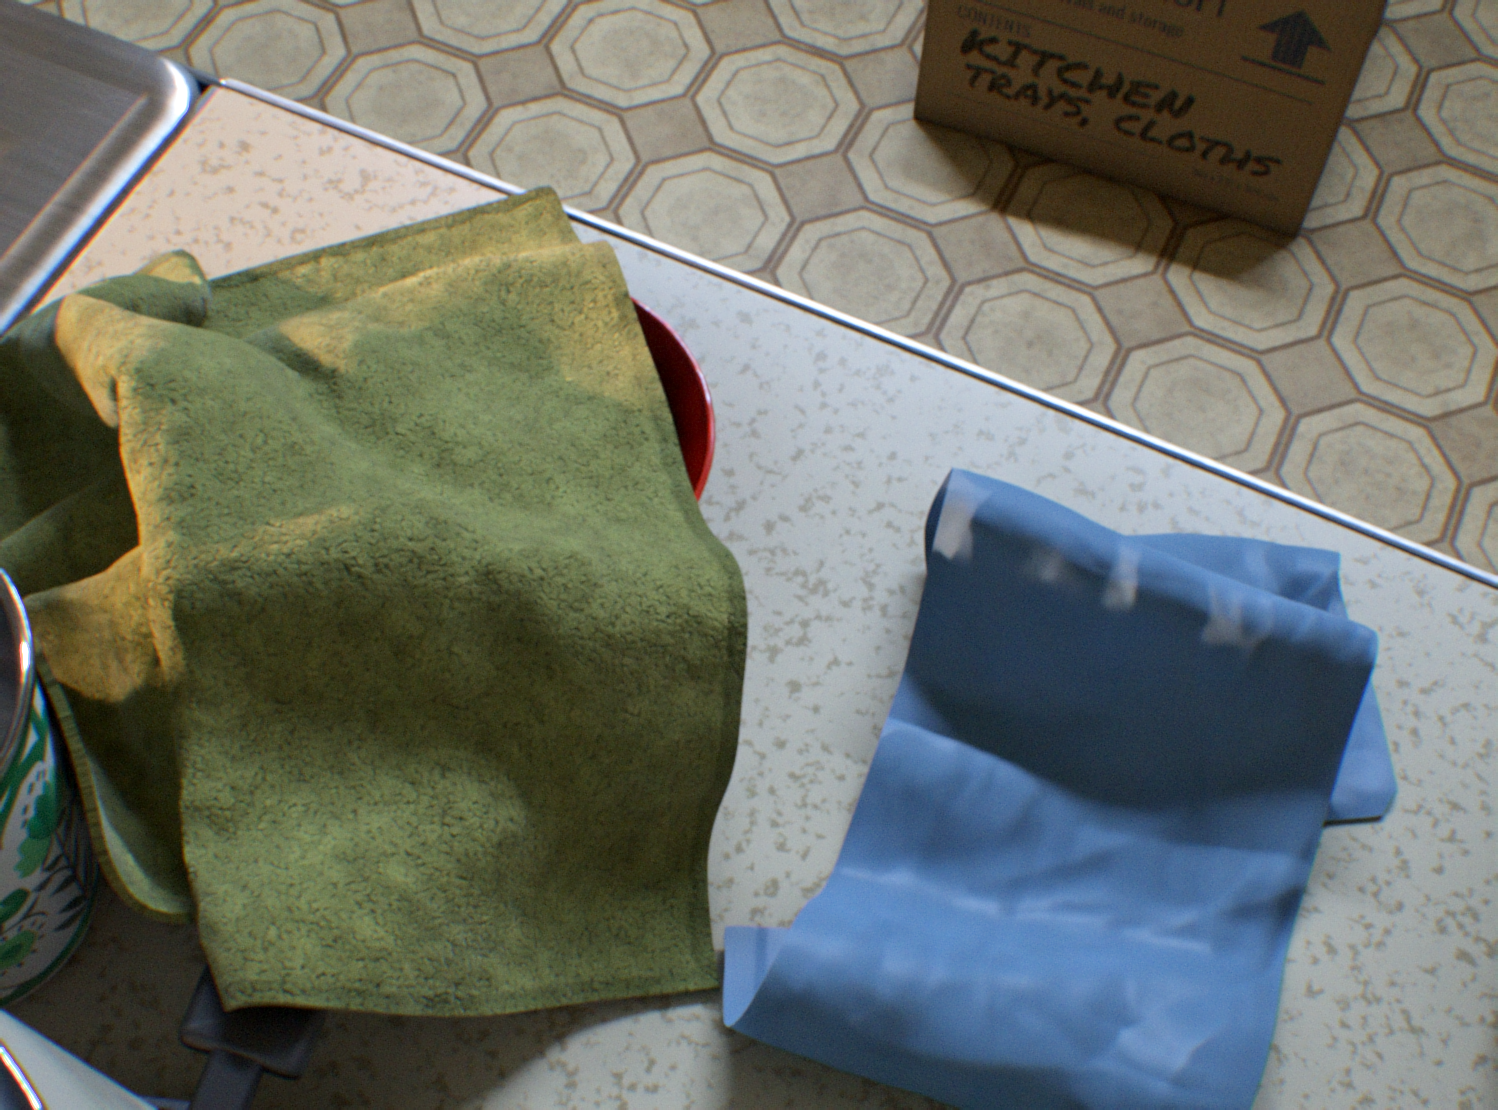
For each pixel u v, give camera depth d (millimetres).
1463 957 423
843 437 489
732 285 512
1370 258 1704
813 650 457
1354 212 1731
